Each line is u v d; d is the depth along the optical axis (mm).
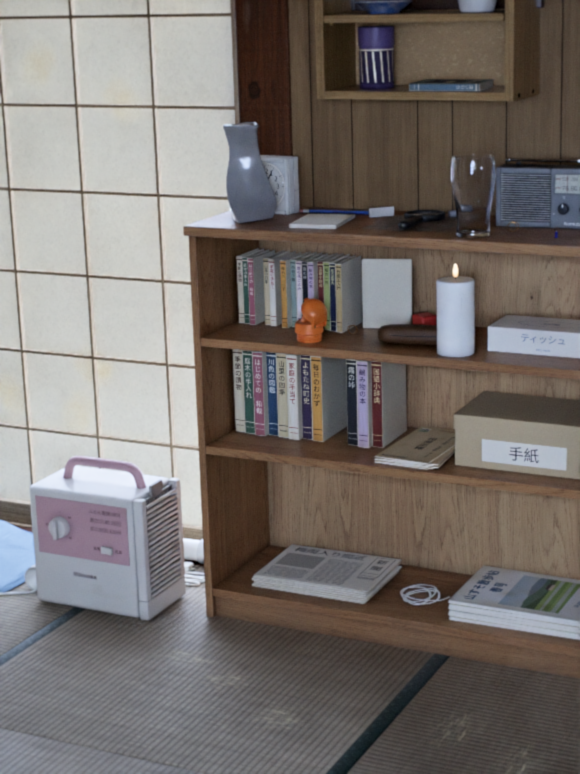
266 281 3408
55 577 3565
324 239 3137
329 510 3635
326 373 3381
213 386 3405
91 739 2969
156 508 3466
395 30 3288
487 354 3122
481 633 3214
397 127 3349
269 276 3396
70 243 3850
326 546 3663
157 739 2961
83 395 3947
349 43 3306
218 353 3412
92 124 3737
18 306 3951
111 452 3953
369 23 3310
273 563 3534
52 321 3933
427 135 3324
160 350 3812
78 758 2899
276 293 3404
